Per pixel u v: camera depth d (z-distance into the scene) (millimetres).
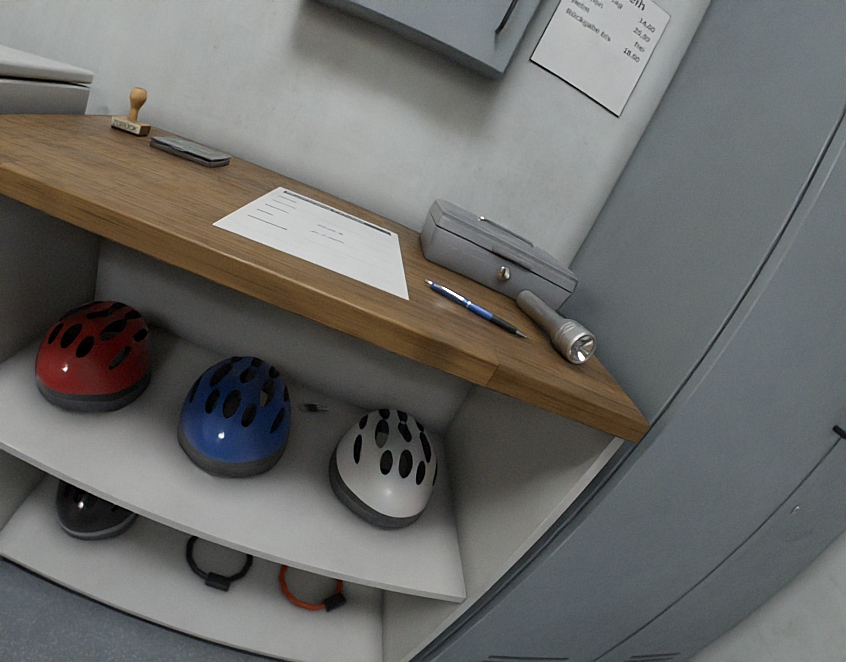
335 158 719
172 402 677
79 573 619
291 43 615
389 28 598
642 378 532
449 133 713
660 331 528
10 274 482
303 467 711
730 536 613
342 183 742
